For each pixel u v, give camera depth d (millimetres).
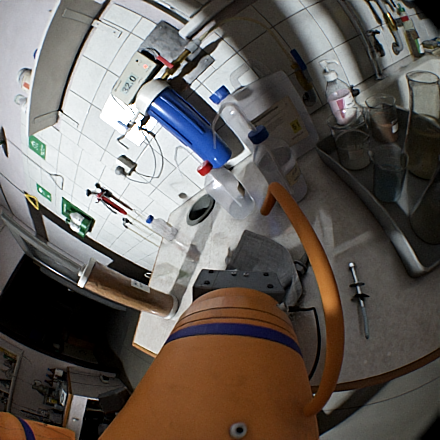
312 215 203
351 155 135
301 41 142
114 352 1872
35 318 2833
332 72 117
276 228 257
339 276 125
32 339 1712
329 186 192
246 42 203
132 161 589
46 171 676
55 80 260
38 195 876
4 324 1385
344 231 143
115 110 416
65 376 884
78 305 4805
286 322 66
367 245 105
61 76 268
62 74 263
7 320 1632
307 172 249
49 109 347
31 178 738
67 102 378
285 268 200
